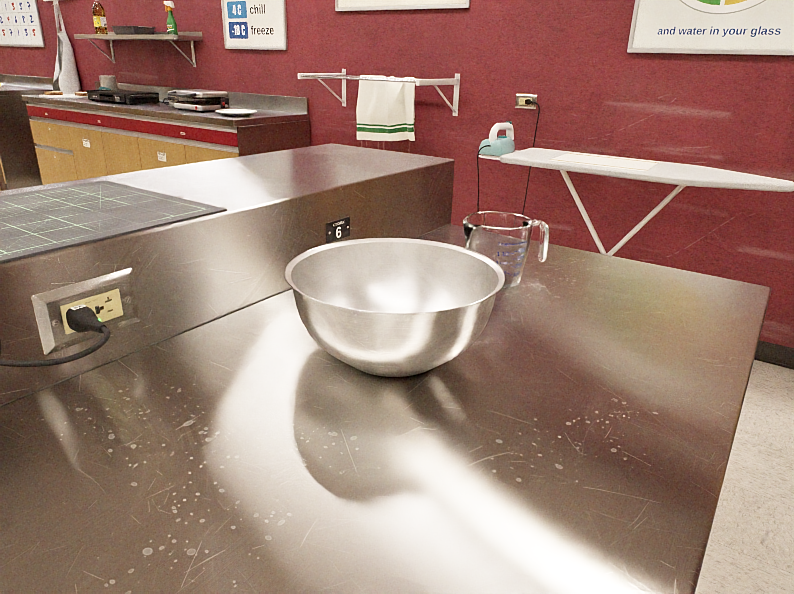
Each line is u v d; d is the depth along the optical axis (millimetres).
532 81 2926
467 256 766
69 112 4337
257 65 3953
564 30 2768
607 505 492
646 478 526
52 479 504
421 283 811
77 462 525
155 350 727
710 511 489
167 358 709
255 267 857
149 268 711
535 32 2847
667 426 603
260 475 516
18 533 447
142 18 4487
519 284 978
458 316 603
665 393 664
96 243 651
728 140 2521
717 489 516
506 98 3029
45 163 4779
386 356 609
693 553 446
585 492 507
